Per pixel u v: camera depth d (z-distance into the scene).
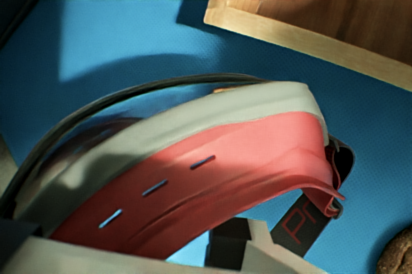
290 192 0.251
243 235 0.106
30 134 0.302
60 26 0.277
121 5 0.259
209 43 0.248
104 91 0.274
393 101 0.225
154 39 0.257
